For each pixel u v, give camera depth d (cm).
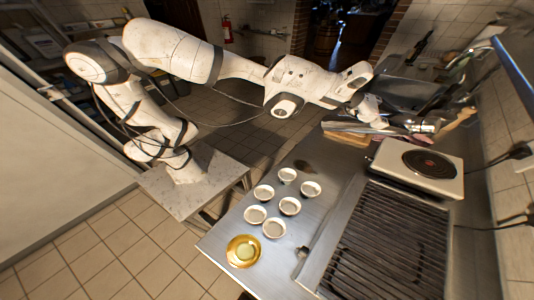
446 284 35.8
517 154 51.1
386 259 43.3
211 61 36.3
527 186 46.5
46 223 113.8
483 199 54.1
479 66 126.7
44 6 163.0
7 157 84.1
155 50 33.8
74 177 111.6
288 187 62.0
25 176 93.0
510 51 38.2
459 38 177.6
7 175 87.5
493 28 118.3
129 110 48.3
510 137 61.6
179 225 130.3
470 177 64.9
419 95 137.5
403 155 65.3
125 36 33.4
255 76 47.0
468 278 42.5
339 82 35.1
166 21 380.2
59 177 105.3
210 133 212.1
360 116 39.0
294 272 41.5
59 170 103.3
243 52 332.9
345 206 48.6
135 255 115.9
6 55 73.8
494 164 57.6
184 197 78.7
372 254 40.0
